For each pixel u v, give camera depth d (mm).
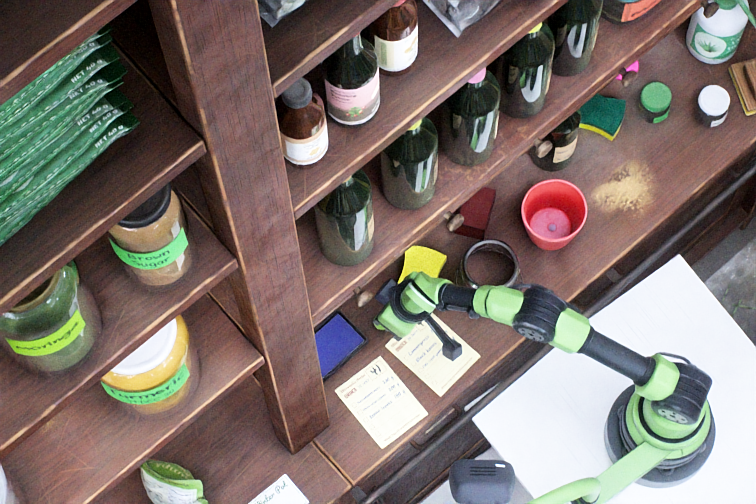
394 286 2896
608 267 3080
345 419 2999
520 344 3042
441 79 2113
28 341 1865
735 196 3806
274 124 1804
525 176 3132
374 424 2993
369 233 2392
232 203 1890
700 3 2616
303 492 2960
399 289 2872
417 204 2470
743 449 3014
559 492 2670
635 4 2498
